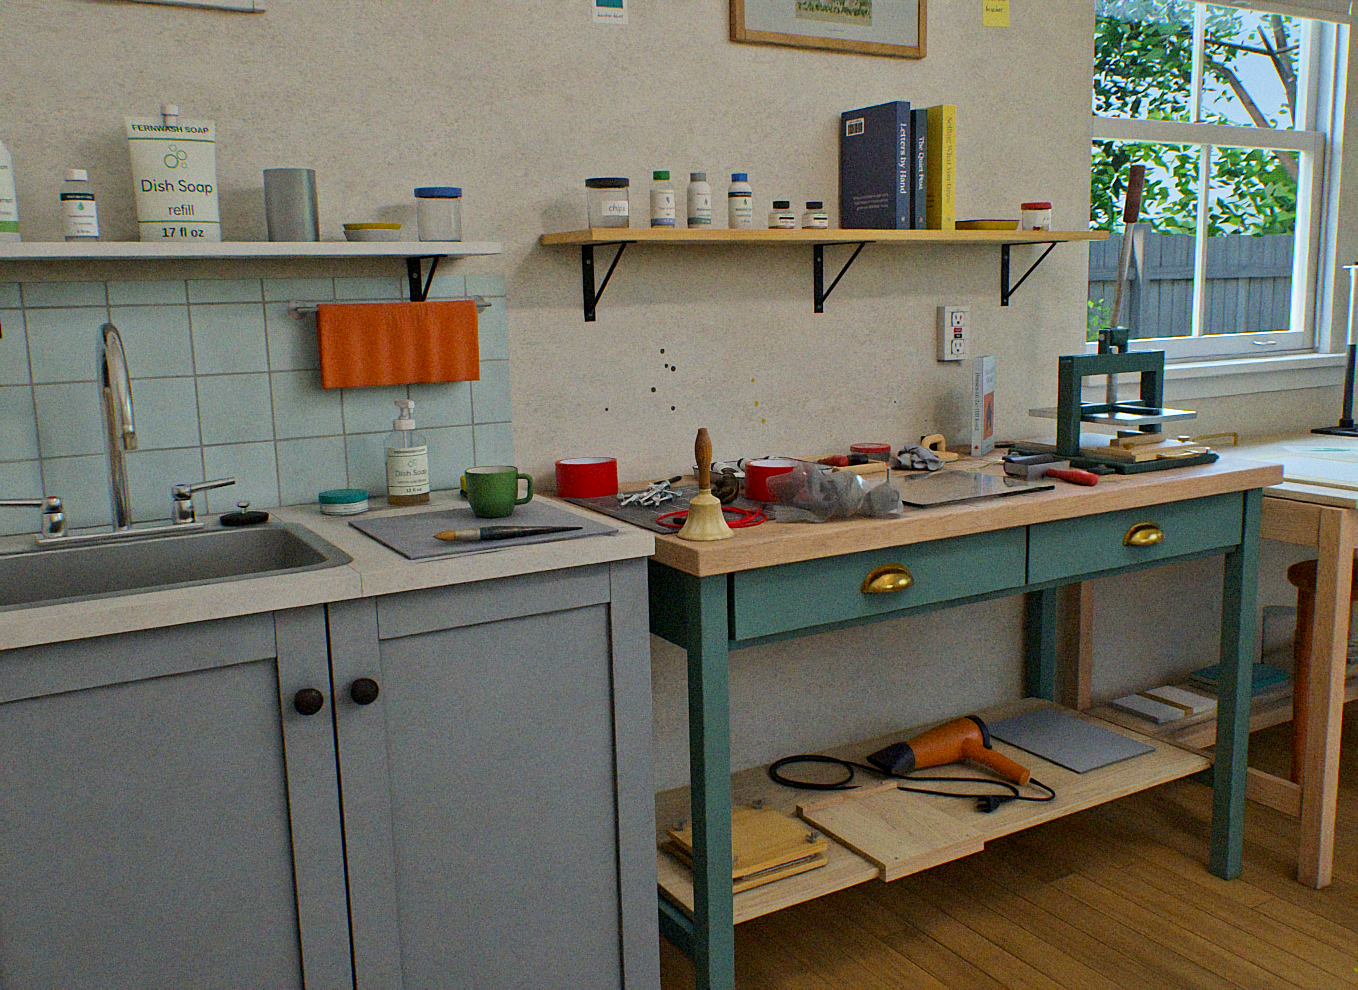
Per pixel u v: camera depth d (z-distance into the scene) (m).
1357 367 3.461
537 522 1.791
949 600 2.018
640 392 2.305
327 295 1.986
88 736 1.401
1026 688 2.948
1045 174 2.756
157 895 1.464
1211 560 3.243
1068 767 2.464
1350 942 2.250
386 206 2.018
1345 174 3.315
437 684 1.609
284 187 1.821
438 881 1.648
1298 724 2.816
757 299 2.410
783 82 2.374
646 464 2.333
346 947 1.586
